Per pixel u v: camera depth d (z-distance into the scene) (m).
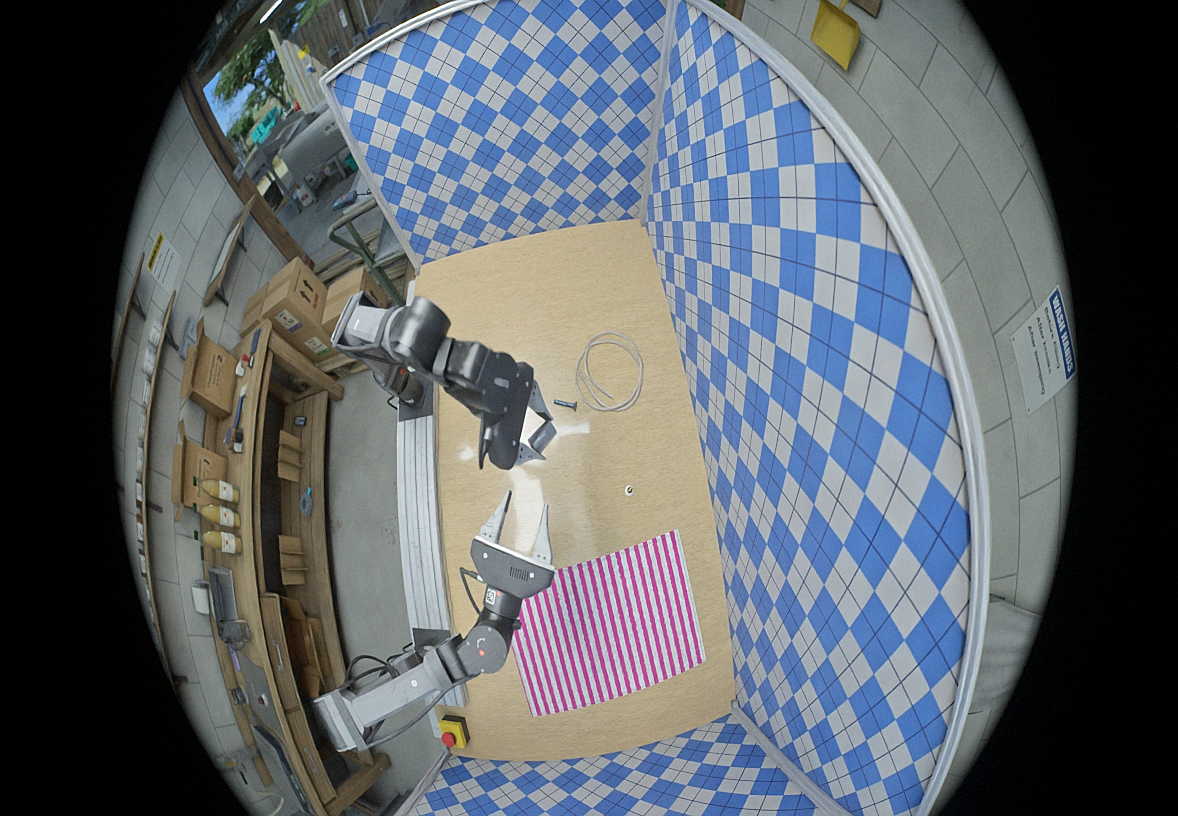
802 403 0.386
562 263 0.987
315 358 1.474
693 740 0.537
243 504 0.632
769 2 0.742
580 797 0.411
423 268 0.991
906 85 0.338
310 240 2.101
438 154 0.668
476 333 0.911
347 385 1.642
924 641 0.123
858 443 0.274
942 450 0.145
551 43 0.499
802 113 0.254
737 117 0.392
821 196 0.273
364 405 1.606
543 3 0.409
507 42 0.472
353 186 0.935
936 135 0.311
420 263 0.985
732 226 0.503
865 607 0.236
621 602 0.701
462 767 0.487
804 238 0.325
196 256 0.463
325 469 1.472
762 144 0.355
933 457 0.157
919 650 0.126
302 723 0.490
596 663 0.652
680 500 0.779
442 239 0.930
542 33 0.473
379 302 1.551
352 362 1.669
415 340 0.284
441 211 0.834
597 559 0.733
